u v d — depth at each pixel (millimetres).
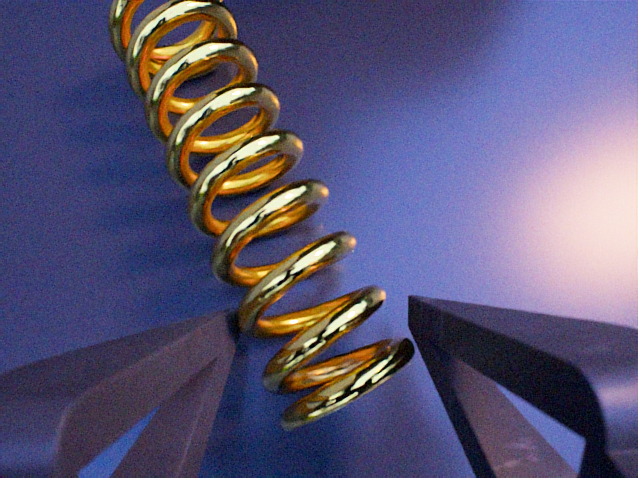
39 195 160
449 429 140
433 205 161
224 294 151
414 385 144
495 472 84
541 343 68
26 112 169
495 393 99
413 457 138
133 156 165
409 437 139
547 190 164
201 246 155
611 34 184
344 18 184
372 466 137
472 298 152
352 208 160
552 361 62
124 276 152
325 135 168
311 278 153
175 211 159
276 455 137
